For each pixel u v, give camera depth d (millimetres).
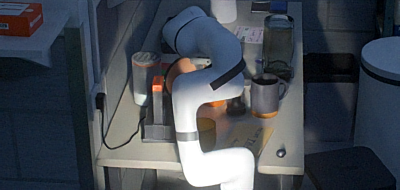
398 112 2883
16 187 2286
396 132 2922
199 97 1876
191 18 2056
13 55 1800
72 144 2198
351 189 2550
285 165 2203
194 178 1895
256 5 3259
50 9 2007
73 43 2049
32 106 2153
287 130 2371
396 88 2844
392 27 3339
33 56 1796
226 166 1906
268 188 3242
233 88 1899
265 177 3219
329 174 2629
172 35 2005
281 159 2230
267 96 2395
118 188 2311
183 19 2061
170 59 2819
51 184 2268
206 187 3270
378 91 2894
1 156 2241
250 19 3136
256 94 2403
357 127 3076
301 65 2762
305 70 3799
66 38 2044
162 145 2305
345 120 3673
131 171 2831
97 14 2226
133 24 2766
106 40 2353
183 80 1873
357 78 3561
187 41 1967
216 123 2414
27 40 1837
